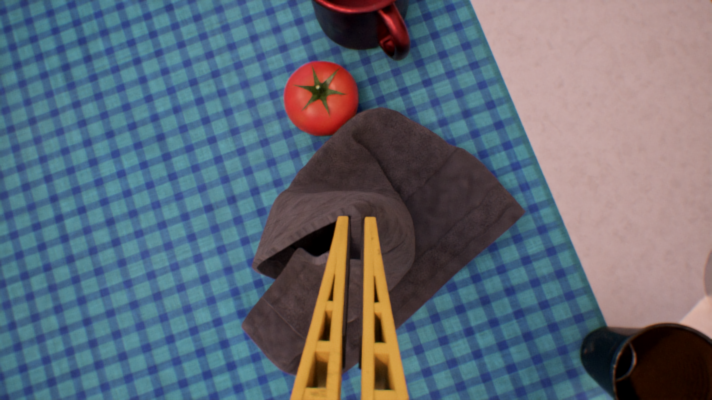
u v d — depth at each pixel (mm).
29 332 415
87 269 418
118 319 411
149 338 408
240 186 418
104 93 437
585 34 415
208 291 409
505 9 422
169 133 428
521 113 411
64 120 436
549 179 403
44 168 432
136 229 420
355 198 241
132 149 429
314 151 417
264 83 428
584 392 380
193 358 403
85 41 444
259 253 324
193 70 434
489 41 420
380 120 387
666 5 413
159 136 428
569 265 392
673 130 401
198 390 400
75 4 449
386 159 401
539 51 416
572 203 399
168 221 419
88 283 417
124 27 443
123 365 406
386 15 357
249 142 422
